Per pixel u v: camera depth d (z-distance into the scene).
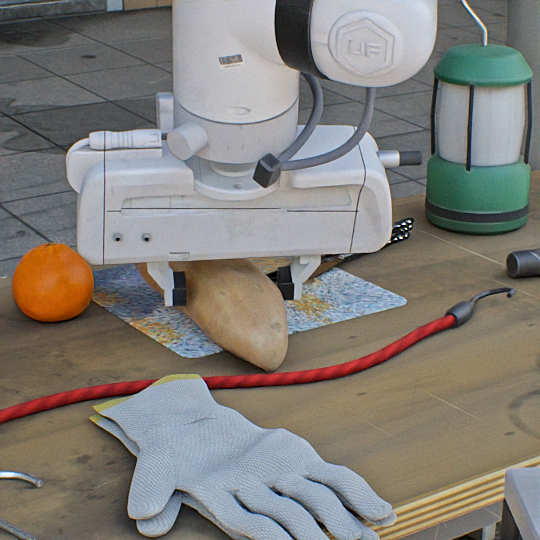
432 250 1.149
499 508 0.848
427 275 1.092
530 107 1.177
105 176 0.868
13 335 0.973
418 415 0.853
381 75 0.777
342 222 0.909
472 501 0.779
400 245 1.161
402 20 0.756
